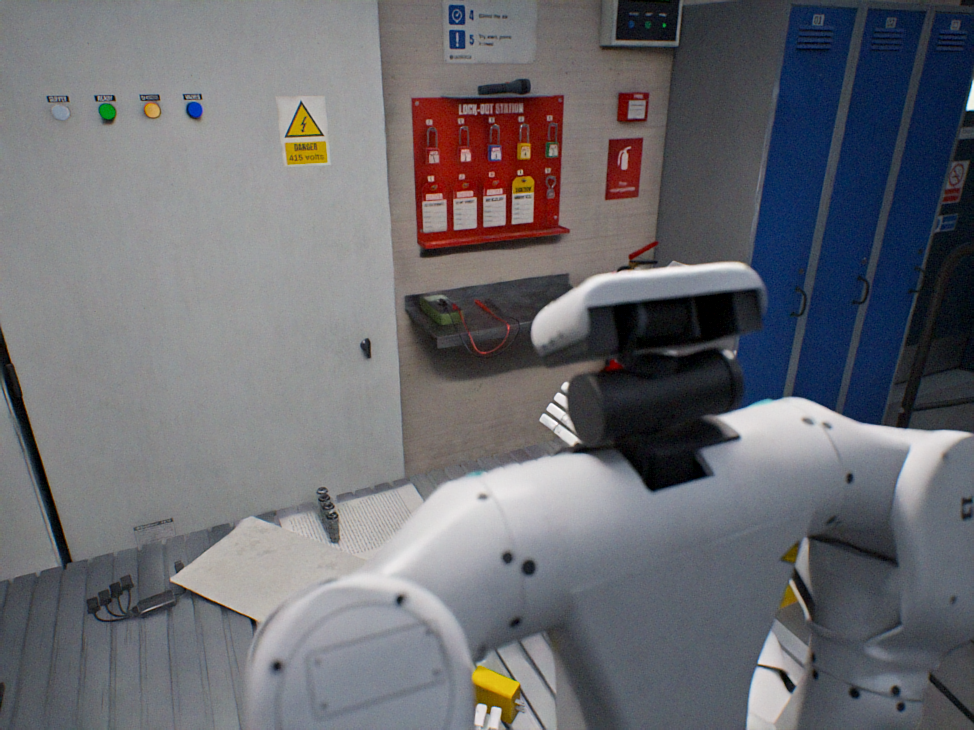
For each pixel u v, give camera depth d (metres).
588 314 0.399
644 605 0.421
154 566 1.328
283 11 1.345
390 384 1.751
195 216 1.410
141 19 1.251
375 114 1.493
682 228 2.364
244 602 1.234
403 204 2.049
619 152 2.308
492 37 1.981
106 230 1.350
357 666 0.322
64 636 1.167
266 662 0.313
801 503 0.461
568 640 0.432
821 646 0.552
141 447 1.534
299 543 1.377
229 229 1.448
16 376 1.368
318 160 1.475
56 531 1.578
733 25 2.015
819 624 0.561
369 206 1.561
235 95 1.362
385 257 1.622
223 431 1.603
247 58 1.348
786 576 0.473
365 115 1.484
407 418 2.328
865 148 2.175
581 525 0.400
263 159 1.427
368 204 1.558
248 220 1.458
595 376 0.420
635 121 2.236
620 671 0.428
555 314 0.435
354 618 0.328
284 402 1.643
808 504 0.464
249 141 1.403
